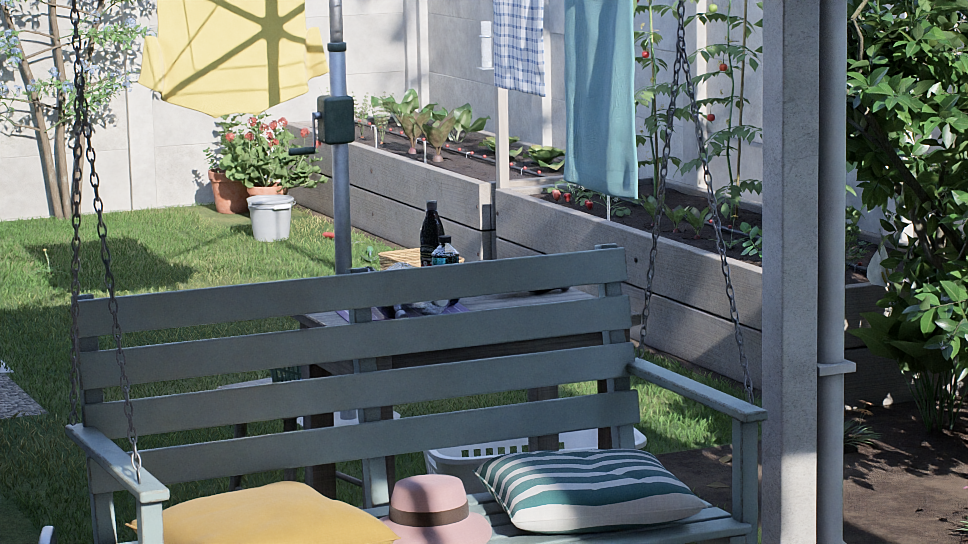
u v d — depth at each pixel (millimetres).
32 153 11795
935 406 7228
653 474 4787
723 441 7242
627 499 4714
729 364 8056
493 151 11113
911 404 7658
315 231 11151
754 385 7910
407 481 4705
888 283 7573
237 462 4835
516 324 5085
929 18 6238
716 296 8096
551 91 11105
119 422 4740
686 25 9091
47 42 11737
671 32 9950
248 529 4472
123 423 4743
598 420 5159
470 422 5040
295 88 8132
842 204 5414
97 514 4738
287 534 4469
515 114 11500
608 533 4742
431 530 4642
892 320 7136
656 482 4754
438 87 12372
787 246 5355
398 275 4980
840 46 5340
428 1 12395
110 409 4733
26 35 11689
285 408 4878
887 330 7182
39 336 8958
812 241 5380
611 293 5195
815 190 5361
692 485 6762
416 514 4644
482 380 5052
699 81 8962
